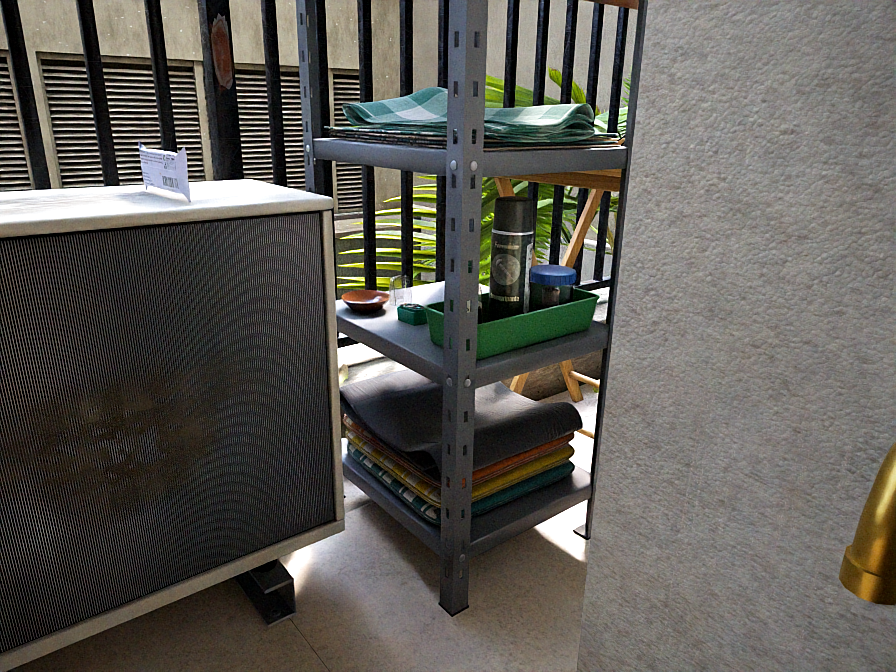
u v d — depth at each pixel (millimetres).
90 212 677
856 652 442
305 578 1024
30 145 959
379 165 875
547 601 984
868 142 378
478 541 946
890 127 368
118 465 755
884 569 295
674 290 498
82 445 724
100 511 761
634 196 510
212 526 857
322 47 1190
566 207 2563
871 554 297
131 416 749
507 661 876
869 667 437
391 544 1107
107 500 761
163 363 755
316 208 814
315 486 939
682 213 480
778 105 413
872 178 380
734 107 435
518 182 1987
